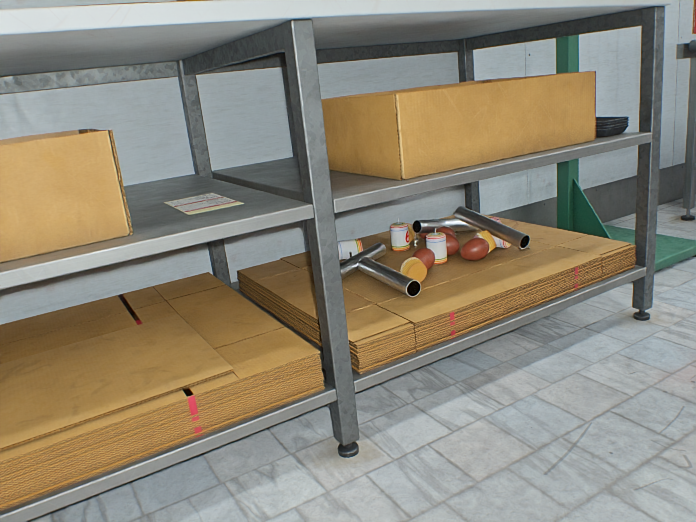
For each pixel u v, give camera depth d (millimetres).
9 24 715
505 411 1253
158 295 1506
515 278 1383
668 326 1553
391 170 1150
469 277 1423
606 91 2430
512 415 1236
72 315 1426
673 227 2417
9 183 811
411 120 1112
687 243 2044
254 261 1769
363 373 1153
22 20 721
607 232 2151
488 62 2075
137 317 1364
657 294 1766
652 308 1674
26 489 864
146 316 1364
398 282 1355
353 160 1268
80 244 876
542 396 1294
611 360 1413
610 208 2596
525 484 1026
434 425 1232
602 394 1274
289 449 1204
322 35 1263
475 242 1520
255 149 1699
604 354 1445
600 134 1435
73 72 1398
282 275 1598
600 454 1080
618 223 2563
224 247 1657
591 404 1242
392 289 1400
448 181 1143
